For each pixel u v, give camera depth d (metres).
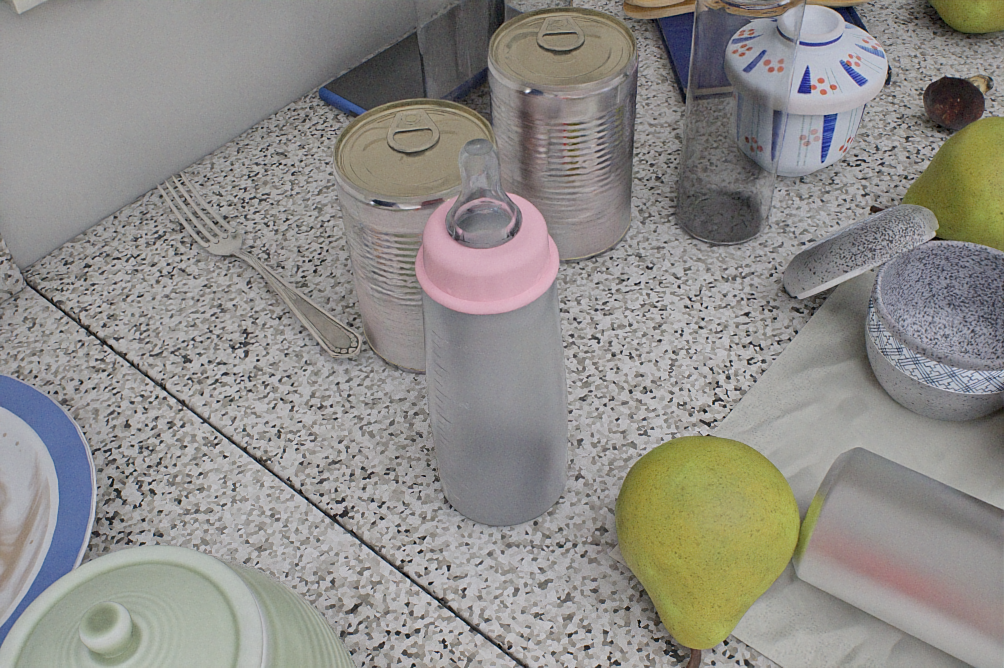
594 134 0.524
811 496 0.470
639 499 0.405
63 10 0.552
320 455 0.501
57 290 0.587
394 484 0.487
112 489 0.493
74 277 0.593
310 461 0.498
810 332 0.537
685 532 0.391
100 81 0.587
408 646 0.432
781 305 0.552
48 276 0.595
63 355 0.553
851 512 0.400
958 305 0.518
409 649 0.431
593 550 0.459
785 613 0.433
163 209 0.630
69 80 0.572
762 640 0.425
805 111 0.564
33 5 0.502
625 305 0.558
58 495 0.463
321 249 0.599
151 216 0.627
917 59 0.698
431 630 0.437
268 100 0.687
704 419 0.504
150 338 0.558
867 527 0.397
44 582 0.431
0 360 0.553
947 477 0.473
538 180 0.545
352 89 0.689
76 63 0.571
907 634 0.424
